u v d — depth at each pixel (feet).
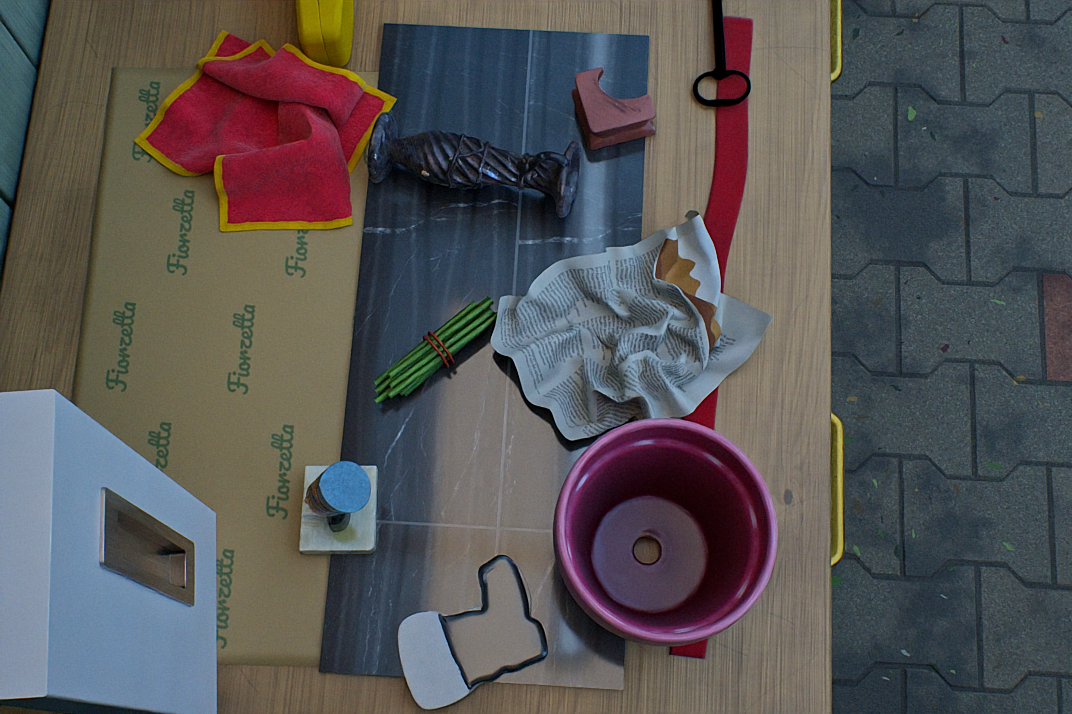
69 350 3.523
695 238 3.492
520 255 3.572
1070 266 6.682
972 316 6.617
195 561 3.160
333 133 3.595
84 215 3.627
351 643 3.299
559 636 3.298
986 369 6.541
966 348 6.571
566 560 2.929
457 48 3.742
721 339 3.488
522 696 3.269
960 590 6.254
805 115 3.685
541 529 3.371
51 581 2.217
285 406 3.474
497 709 3.261
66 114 3.710
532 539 3.364
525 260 3.568
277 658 3.300
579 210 3.605
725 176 3.635
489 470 3.413
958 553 6.299
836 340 6.590
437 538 3.367
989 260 6.695
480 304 3.455
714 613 3.020
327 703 3.270
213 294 3.560
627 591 3.289
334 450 3.441
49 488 2.252
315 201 3.606
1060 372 6.538
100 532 2.479
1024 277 6.670
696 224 3.477
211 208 3.627
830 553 3.367
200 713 3.111
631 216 3.599
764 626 3.309
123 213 3.625
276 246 3.596
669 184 3.633
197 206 3.629
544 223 3.596
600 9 3.781
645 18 3.772
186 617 3.046
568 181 3.554
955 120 6.907
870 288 6.663
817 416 3.453
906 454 6.434
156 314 3.546
